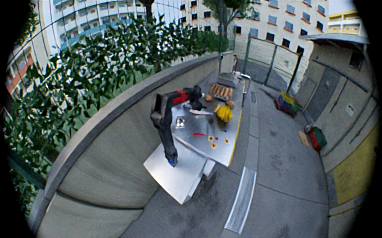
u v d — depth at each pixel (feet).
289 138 4.118
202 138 1.955
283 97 5.907
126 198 1.660
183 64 2.742
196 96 1.667
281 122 5.360
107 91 1.651
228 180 3.361
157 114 0.998
